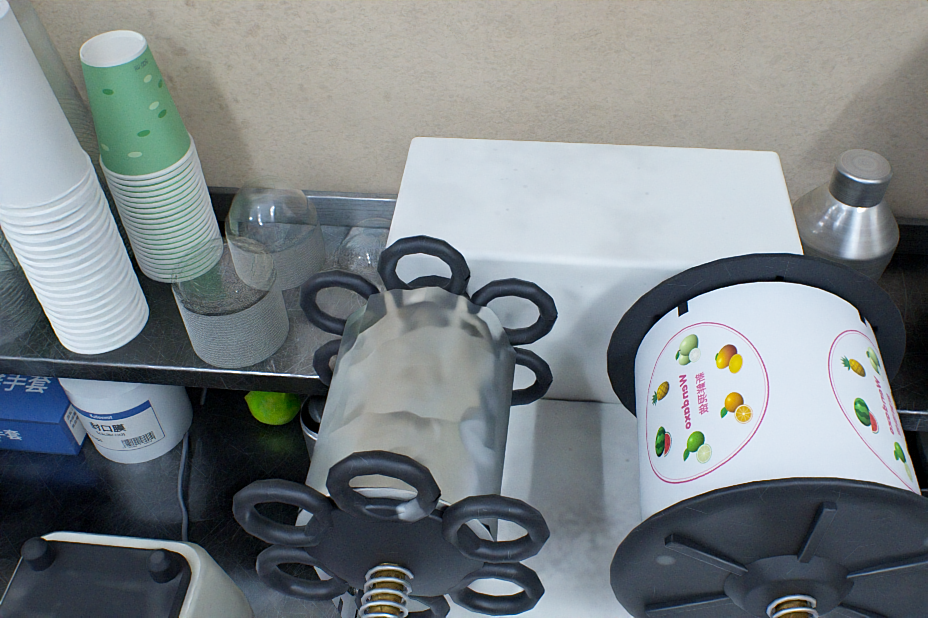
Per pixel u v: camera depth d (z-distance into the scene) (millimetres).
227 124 963
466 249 528
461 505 396
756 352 433
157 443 1090
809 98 873
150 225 906
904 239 960
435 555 417
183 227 917
